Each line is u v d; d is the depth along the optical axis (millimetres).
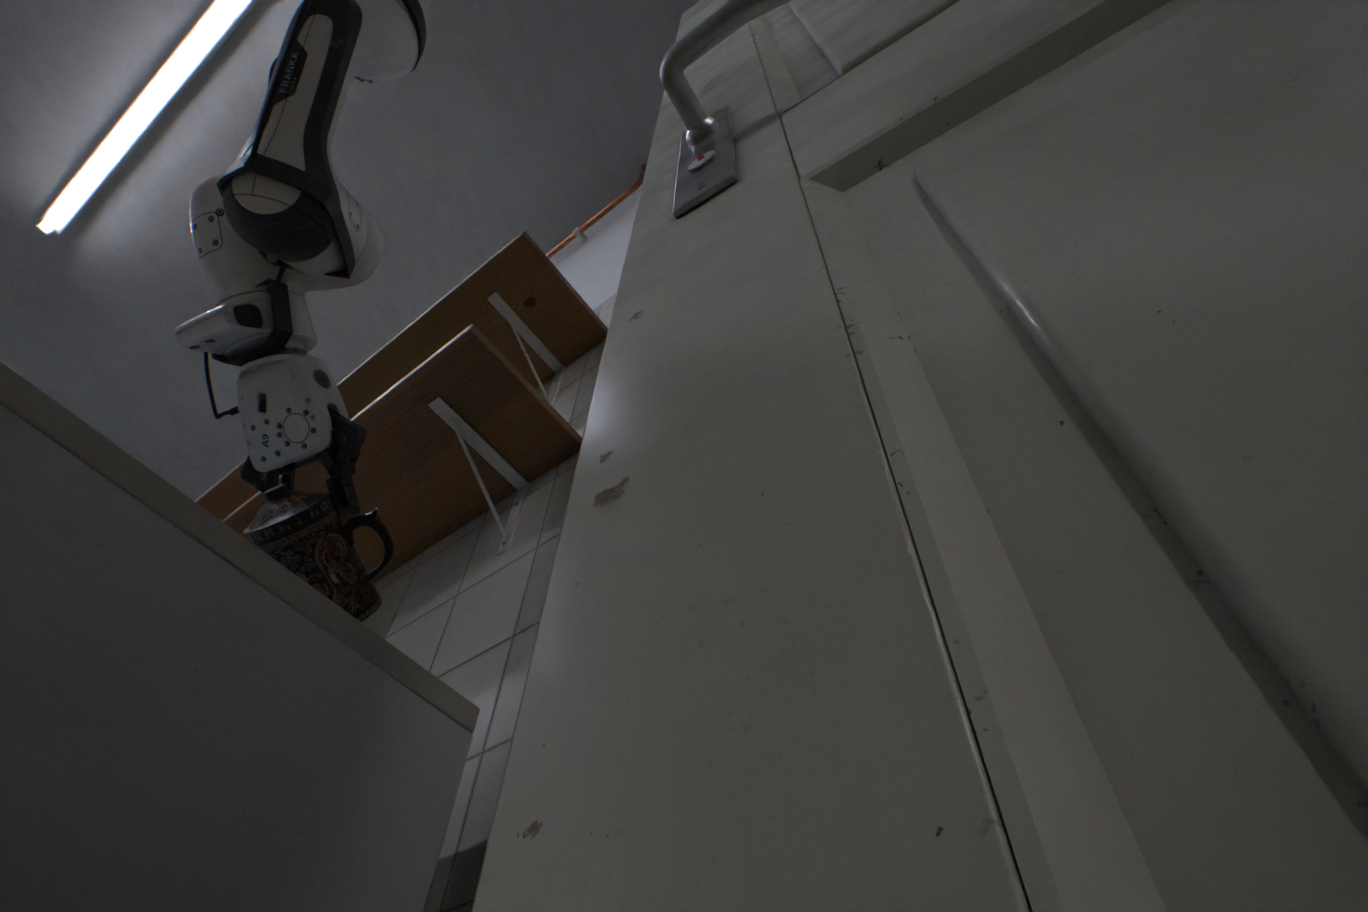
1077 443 176
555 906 149
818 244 309
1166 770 119
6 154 2198
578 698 190
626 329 361
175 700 492
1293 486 134
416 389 1064
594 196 2216
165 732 478
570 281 1903
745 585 186
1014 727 128
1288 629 119
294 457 778
